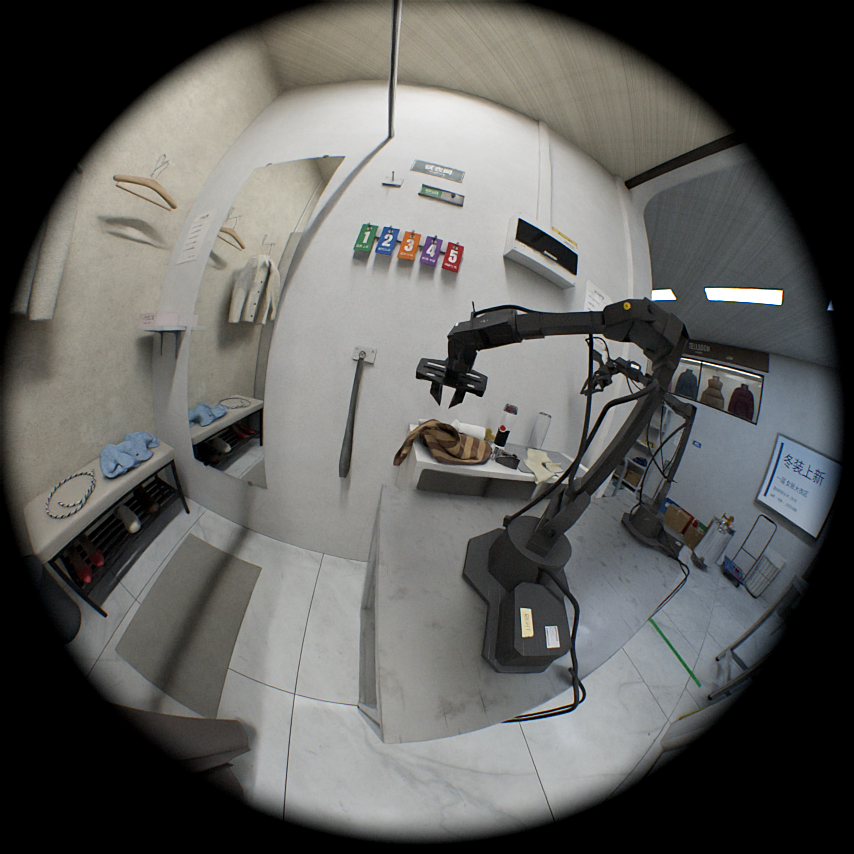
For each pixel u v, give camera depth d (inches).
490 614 7.81
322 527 34.18
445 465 20.34
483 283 26.00
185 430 25.63
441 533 14.42
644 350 7.49
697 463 56.21
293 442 29.26
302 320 24.75
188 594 11.67
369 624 20.55
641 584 7.73
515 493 26.41
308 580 28.69
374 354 26.89
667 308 62.44
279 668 10.46
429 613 7.94
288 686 8.26
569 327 9.16
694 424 63.28
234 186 13.11
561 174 18.63
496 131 14.69
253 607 18.12
